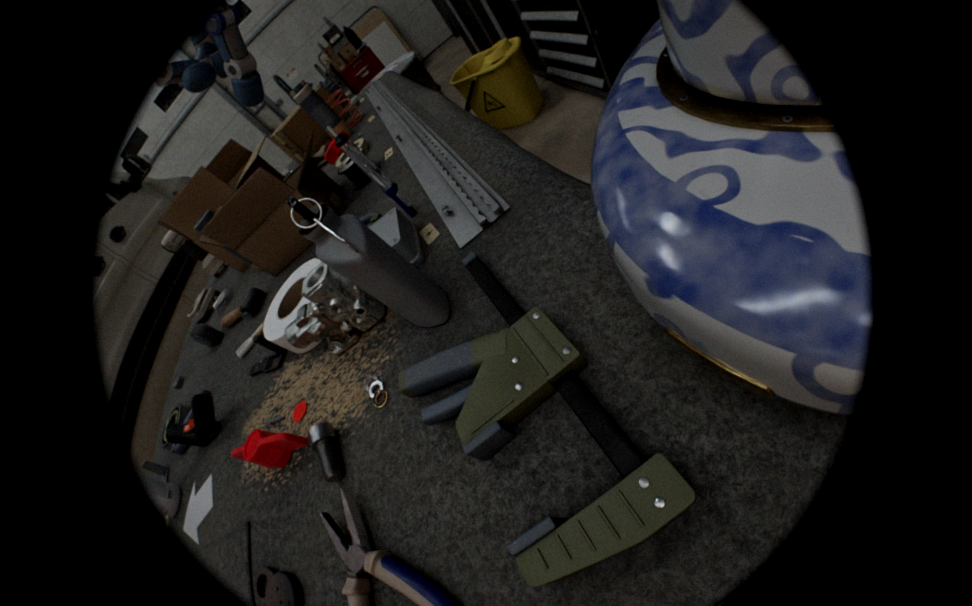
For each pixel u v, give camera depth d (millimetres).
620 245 172
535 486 250
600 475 230
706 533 179
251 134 4583
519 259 385
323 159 1127
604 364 271
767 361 119
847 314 94
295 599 289
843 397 104
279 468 424
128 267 2041
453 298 412
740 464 188
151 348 1892
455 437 310
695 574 170
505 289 373
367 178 790
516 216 428
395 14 4302
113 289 1831
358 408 400
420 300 360
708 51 137
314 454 402
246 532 388
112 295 1805
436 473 300
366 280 329
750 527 167
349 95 2651
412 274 360
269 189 656
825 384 105
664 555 185
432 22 4519
